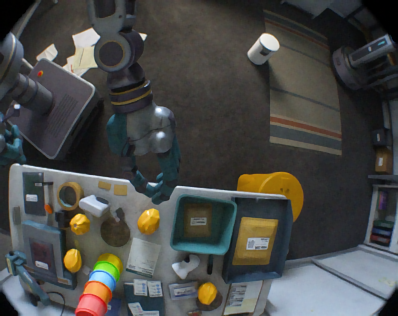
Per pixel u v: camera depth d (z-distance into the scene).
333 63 1.703
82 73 1.334
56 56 1.285
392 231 1.491
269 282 0.783
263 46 1.337
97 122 1.362
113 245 0.660
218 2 1.564
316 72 1.734
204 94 1.511
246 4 1.621
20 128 0.987
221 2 1.570
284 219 0.789
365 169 1.852
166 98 1.458
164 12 1.466
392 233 1.422
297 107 1.661
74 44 1.317
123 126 0.358
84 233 0.606
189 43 1.500
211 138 1.512
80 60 1.322
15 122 0.977
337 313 0.766
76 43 1.318
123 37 0.266
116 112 0.373
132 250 0.685
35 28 1.216
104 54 0.274
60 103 1.050
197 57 1.509
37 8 1.198
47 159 1.278
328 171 1.719
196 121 1.495
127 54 0.283
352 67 1.544
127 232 0.672
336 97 1.776
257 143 1.578
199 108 1.501
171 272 0.709
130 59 0.295
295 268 1.547
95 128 1.359
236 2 1.601
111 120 0.391
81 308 0.335
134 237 0.689
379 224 1.667
